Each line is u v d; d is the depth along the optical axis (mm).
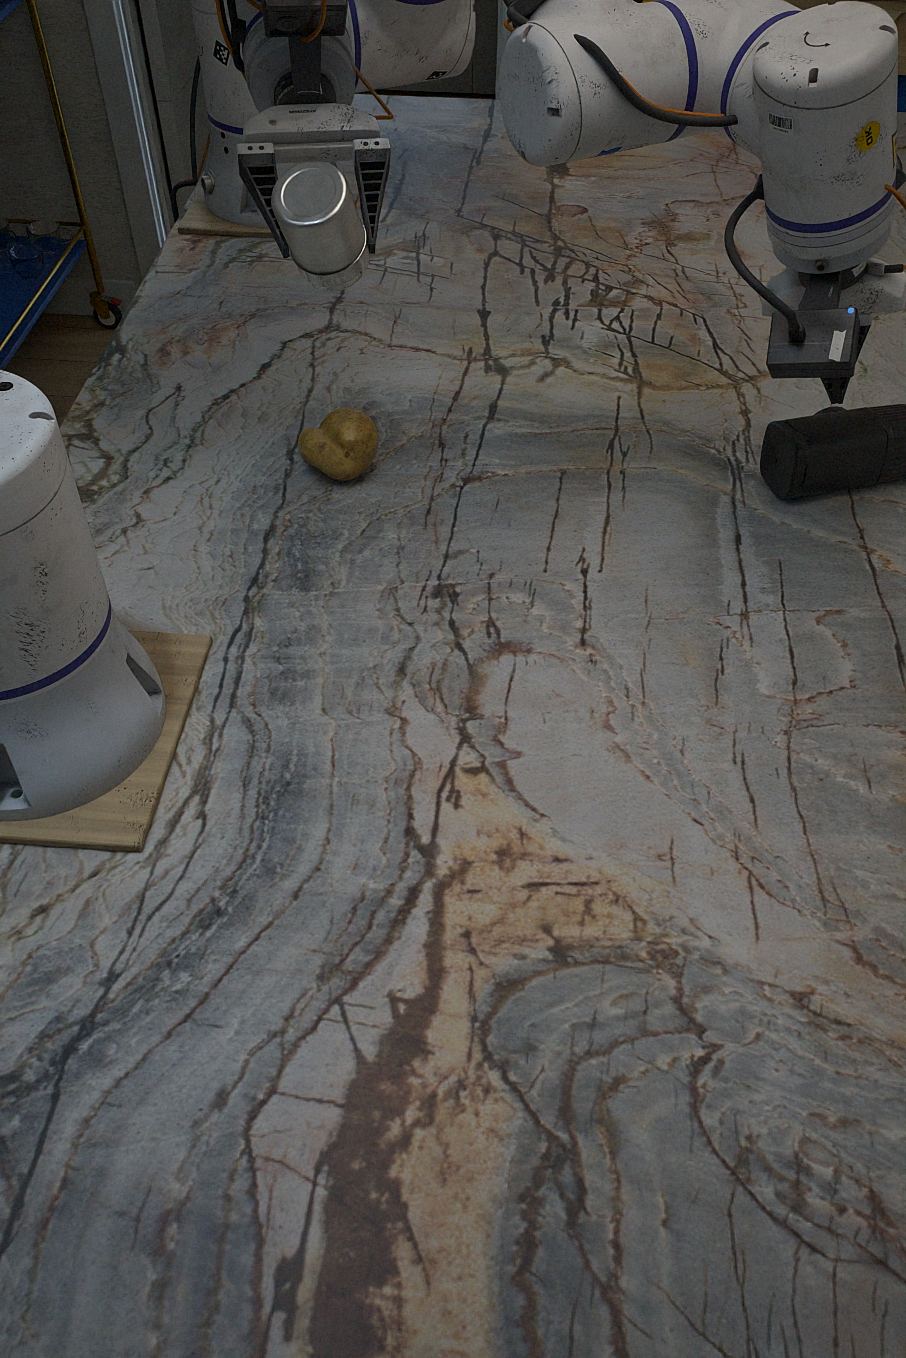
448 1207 680
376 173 992
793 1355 628
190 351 1344
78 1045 749
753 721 947
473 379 1306
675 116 878
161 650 989
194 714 949
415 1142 706
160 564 1081
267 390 1288
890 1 2029
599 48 844
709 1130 712
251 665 989
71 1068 738
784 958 795
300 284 1457
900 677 983
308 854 853
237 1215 676
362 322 1393
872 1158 701
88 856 851
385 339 1366
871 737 935
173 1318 639
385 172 991
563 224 1578
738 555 1094
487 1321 638
